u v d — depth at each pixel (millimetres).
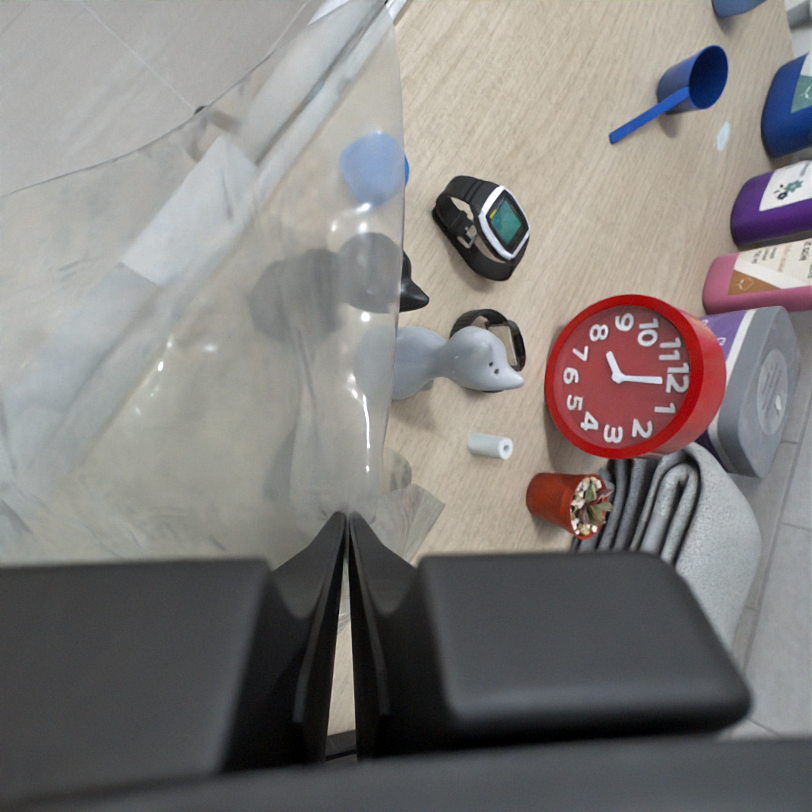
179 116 1010
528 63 372
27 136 869
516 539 400
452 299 339
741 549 428
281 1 1127
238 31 1073
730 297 563
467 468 359
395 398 280
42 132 880
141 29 964
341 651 301
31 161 873
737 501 424
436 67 317
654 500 418
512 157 368
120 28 943
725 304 570
